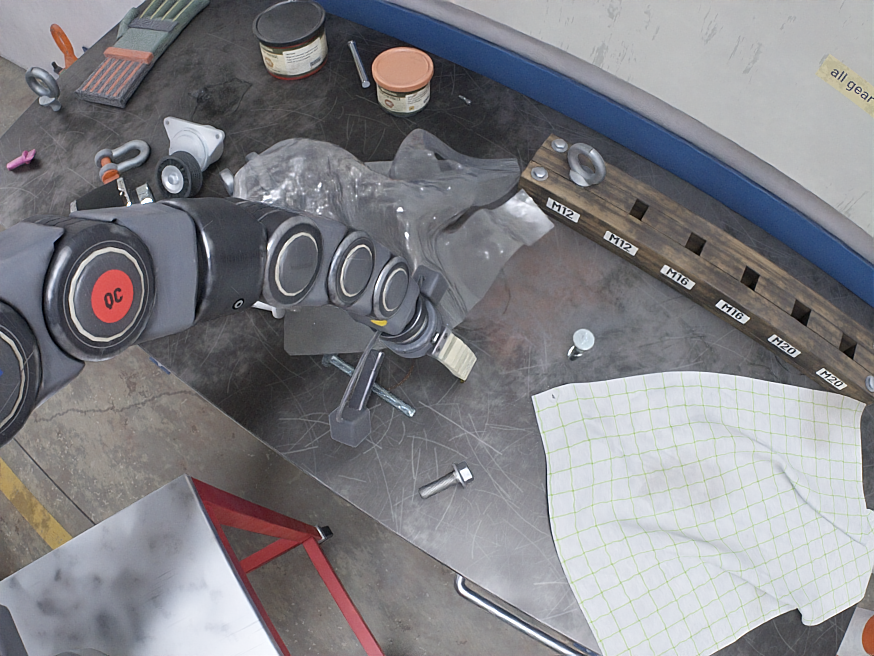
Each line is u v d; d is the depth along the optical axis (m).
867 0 0.346
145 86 0.752
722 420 0.598
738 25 0.456
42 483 1.350
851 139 0.472
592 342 0.572
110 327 0.183
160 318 0.211
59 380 0.172
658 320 0.641
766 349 0.633
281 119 0.727
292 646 1.252
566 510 0.551
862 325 0.651
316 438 0.582
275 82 0.752
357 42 0.783
